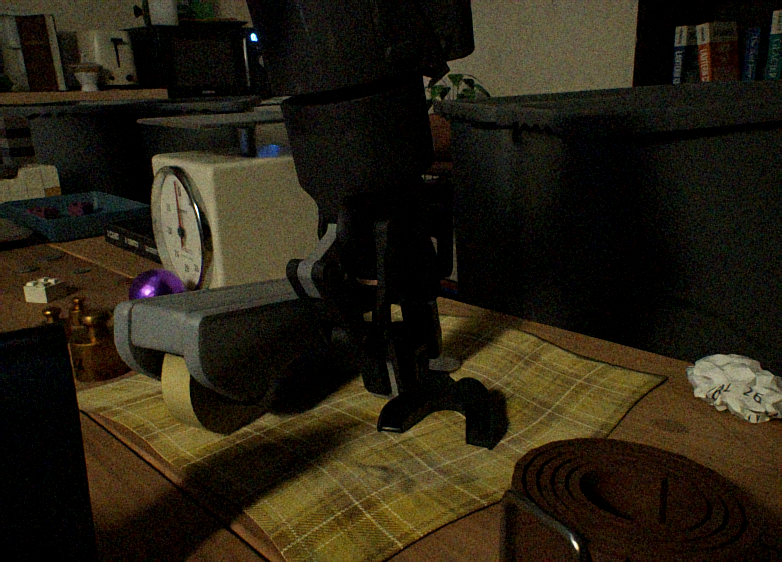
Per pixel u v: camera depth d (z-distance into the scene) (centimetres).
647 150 73.2
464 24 34.4
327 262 34.6
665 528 24.4
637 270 76.6
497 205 103.3
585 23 193.9
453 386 40.8
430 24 33.9
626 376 43.8
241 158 57.5
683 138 73.5
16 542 24.7
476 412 39.5
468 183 110.9
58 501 24.9
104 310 47.8
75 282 71.3
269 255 58.5
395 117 34.5
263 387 37.8
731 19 163.8
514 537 26.6
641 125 70.0
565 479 27.6
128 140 177.9
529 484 26.8
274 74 34.6
